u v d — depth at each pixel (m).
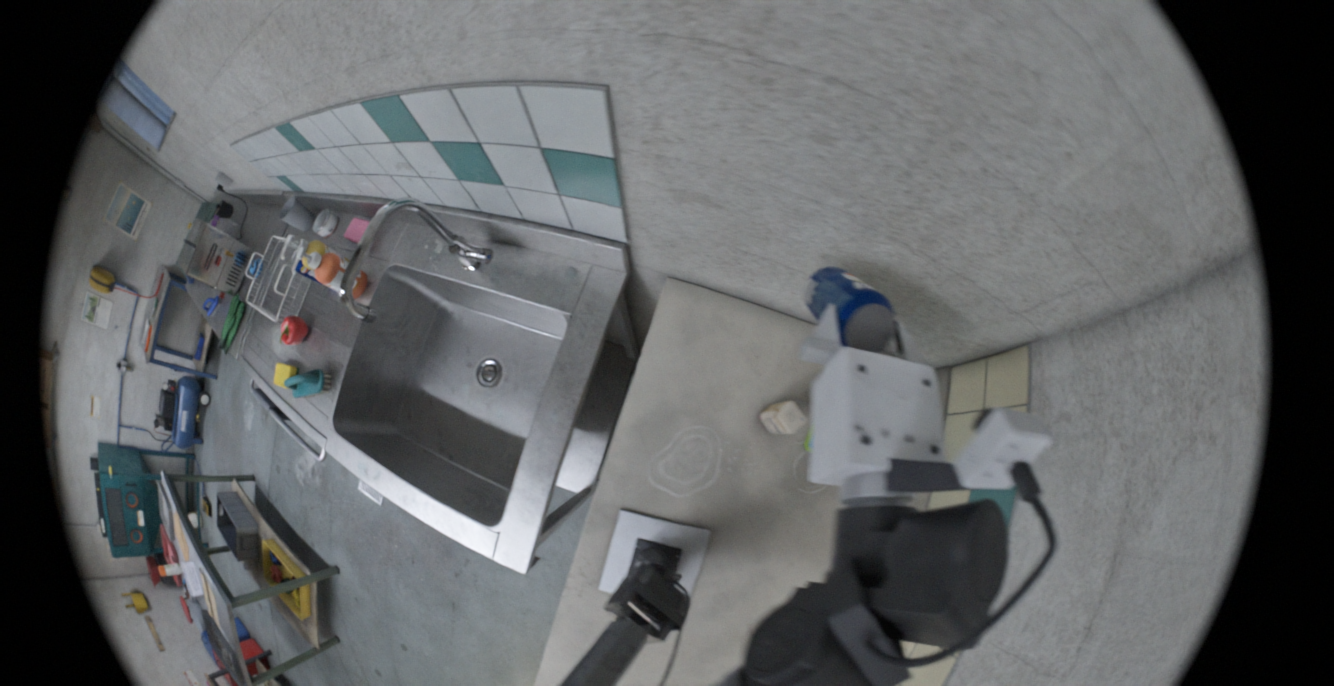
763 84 0.216
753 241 0.446
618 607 0.357
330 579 1.254
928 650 0.310
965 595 0.087
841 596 0.136
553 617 1.286
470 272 0.647
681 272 0.613
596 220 0.507
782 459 0.572
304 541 1.293
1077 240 0.159
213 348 1.571
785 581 0.525
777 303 0.601
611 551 0.533
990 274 0.285
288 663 0.669
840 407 0.208
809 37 0.159
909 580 0.117
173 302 1.002
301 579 0.969
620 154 0.356
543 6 0.177
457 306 0.908
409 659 1.178
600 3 0.172
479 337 0.888
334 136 0.363
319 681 1.017
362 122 0.330
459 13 0.178
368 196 0.601
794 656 0.120
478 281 0.643
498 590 1.308
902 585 0.118
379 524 1.353
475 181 0.468
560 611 0.515
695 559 0.529
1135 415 0.126
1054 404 0.273
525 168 0.411
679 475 0.568
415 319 0.825
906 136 0.201
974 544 0.099
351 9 0.138
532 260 0.650
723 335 0.617
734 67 0.209
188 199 0.876
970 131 0.159
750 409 0.590
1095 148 0.079
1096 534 0.138
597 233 0.547
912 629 0.106
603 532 0.548
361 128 0.345
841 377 0.215
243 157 0.413
